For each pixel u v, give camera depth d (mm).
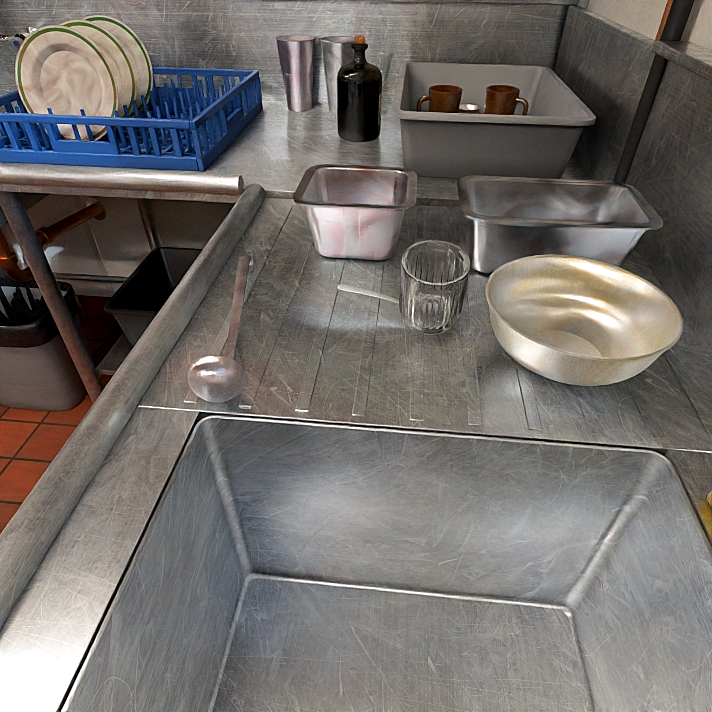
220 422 526
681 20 728
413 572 684
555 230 674
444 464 533
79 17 1426
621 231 665
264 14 1377
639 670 507
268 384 559
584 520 571
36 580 387
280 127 1306
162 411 526
